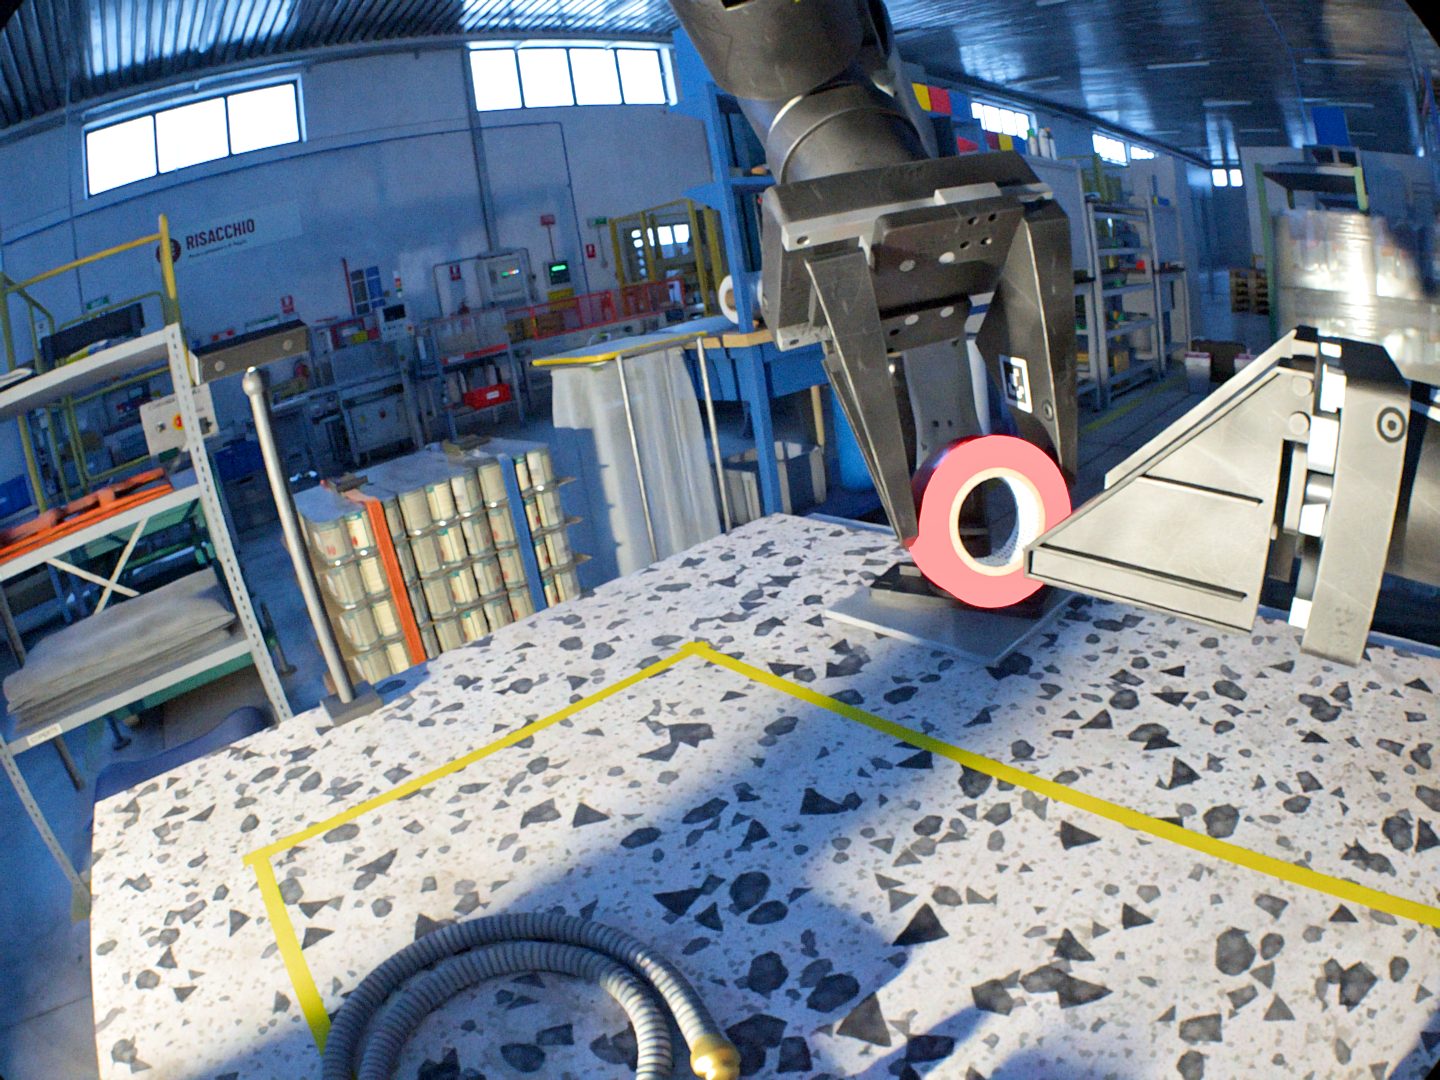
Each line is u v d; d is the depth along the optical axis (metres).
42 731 1.304
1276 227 1.506
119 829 0.553
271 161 7.481
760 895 0.444
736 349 2.577
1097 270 4.380
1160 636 0.629
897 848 0.462
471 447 2.142
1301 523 0.174
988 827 0.461
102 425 5.804
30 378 1.330
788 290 0.261
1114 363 4.931
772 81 0.243
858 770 0.547
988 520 0.736
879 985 0.362
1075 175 4.085
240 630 1.735
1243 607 0.172
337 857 0.517
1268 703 0.496
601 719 0.672
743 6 0.209
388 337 6.781
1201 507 0.174
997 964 0.356
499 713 0.705
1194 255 5.835
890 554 0.922
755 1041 0.340
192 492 1.528
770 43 0.225
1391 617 1.514
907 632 0.714
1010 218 0.228
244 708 2.113
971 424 0.632
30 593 3.749
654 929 0.429
